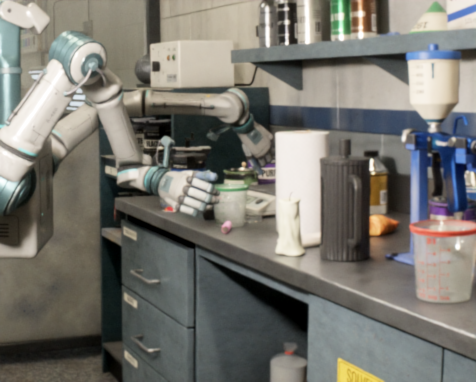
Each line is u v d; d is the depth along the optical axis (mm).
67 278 3721
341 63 2429
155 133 3246
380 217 1830
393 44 1839
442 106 1490
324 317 1456
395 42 1832
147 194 3484
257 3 2938
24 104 1608
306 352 2135
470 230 1219
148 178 1758
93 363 3648
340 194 1577
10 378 3461
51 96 1591
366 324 1330
